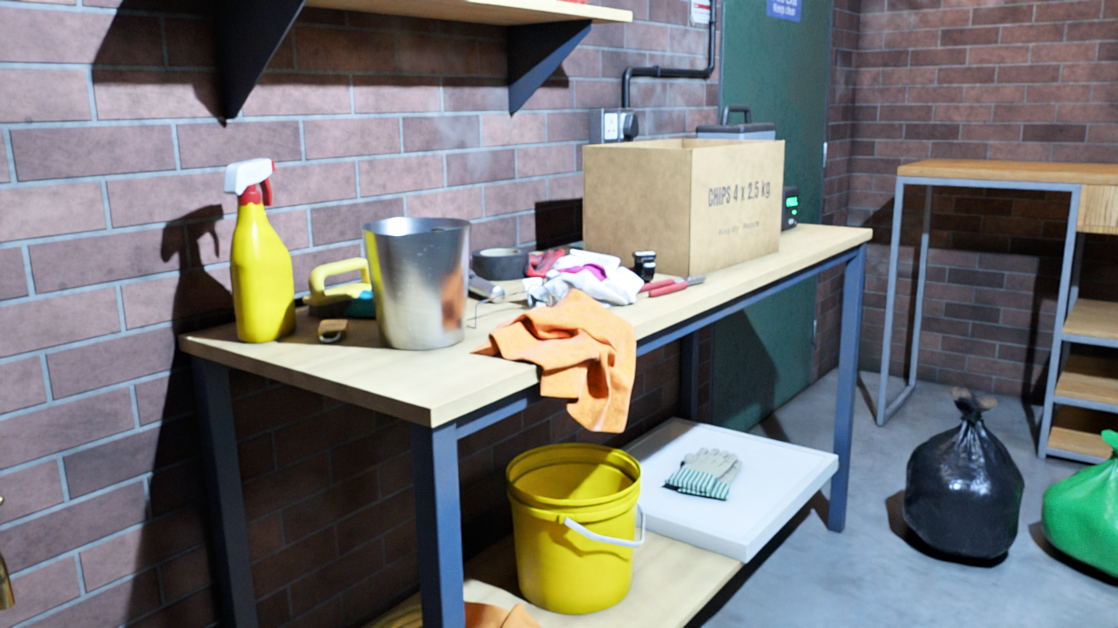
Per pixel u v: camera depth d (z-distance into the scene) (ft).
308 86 4.608
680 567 6.015
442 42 5.370
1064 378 9.571
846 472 7.754
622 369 4.098
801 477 7.111
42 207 3.604
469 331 4.171
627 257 5.648
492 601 5.633
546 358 3.644
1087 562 6.962
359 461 5.271
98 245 3.816
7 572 3.333
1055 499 7.220
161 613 4.306
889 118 11.684
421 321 3.807
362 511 5.346
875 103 11.757
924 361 12.052
